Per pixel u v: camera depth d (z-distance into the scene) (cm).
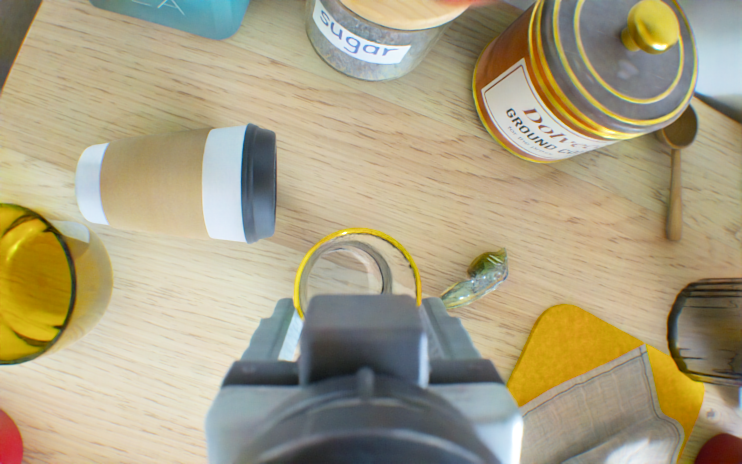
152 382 31.8
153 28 32.9
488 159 36.4
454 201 35.8
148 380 31.8
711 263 39.5
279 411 12.3
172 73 33.0
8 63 35.4
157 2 29.2
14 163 30.9
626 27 26.2
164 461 31.6
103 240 31.7
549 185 37.2
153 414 31.7
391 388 12.2
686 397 38.0
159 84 32.8
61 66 31.7
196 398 32.2
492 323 35.9
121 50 32.5
